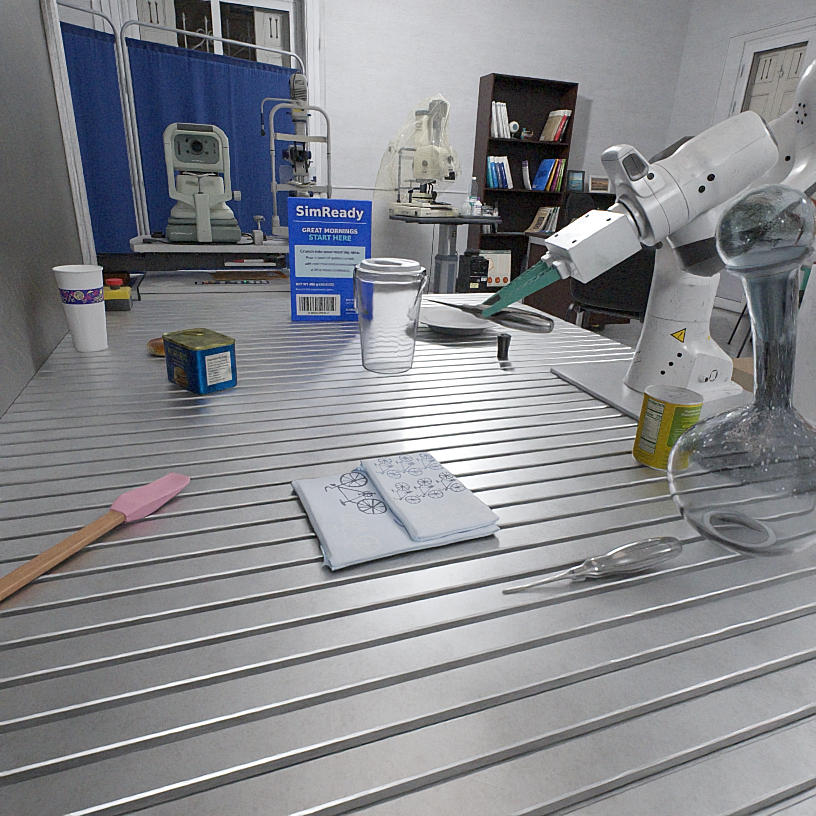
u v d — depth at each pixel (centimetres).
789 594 55.5
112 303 152.1
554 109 574.0
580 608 52.3
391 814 34.6
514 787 36.5
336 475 71.9
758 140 65.5
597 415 97.6
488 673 44.9
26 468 72.5
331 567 55.8
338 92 506.7
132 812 35.1
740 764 38.6
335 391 102.9
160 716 40.1
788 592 55.8
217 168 239.7
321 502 65.4
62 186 139.6
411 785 37.0
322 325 148.6
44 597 50.6
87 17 431.8
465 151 562.9
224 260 246.5
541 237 420.4
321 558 58.0
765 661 47.3
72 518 62.1
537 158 586.8
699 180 67.1
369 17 493.5
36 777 36.7
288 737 39.0
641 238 71.4
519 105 560.9
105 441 79.9
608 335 452.9
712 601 55.6
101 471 72.0
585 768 37.9
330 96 505.8
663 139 630.3
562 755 38.7
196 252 245.8
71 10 427.3
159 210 349.1
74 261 145.3
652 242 71.4
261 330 141.8
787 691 44.6
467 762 38.1
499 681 44.2
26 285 104.0
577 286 320.1
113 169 322.3
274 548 58.7
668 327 102.0
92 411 89.5
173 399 96.0
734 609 53.2
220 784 36.8
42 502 64.8
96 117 308.2
